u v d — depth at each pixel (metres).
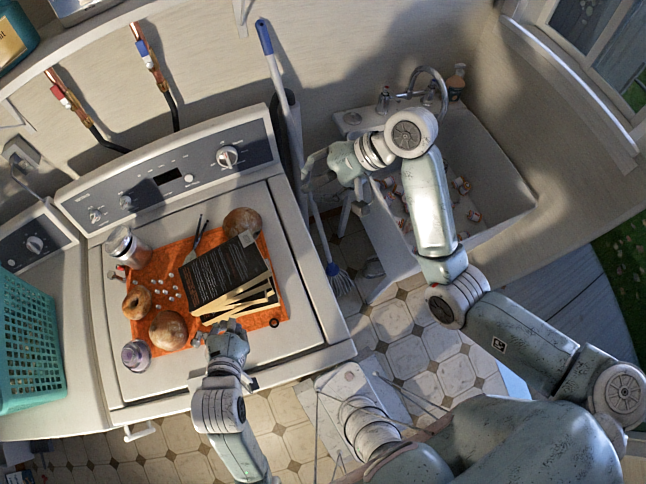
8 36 0.207
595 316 1.485
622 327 1.432
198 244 0.724
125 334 0.634
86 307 0.678
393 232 0.848
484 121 0.997
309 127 1.017
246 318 0.653
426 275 0.463
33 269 0.698
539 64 0.632
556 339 0.308
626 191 0.512
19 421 0.500
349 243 1.715
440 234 0.405
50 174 0.666
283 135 1.007
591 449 0.156
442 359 1.449
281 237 0.735
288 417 1.346
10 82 0.233
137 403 0.588
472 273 0.436
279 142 0.927
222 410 0.334
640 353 1.326
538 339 0.319
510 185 0.944
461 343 1.478
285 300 0.674
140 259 0.663
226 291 0.534
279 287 0.686
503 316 0.366
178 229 0.746
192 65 0.620
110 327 0.639
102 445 1.211
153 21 0.467
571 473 0.148
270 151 0.782
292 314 0.661
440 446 0.360
